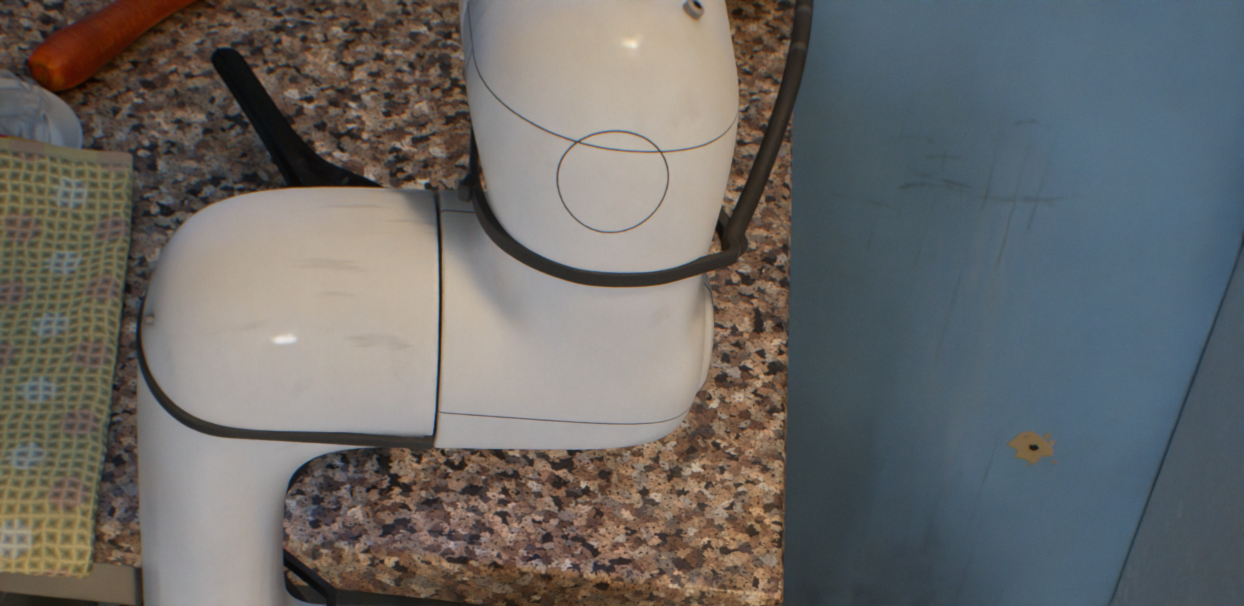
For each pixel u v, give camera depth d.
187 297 0.797
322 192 0.816
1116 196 1.813
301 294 0.792
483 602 1.267
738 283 1.396
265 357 0.795
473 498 1.275
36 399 1.268
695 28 0.756
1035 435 1.987
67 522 1.226
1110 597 2.122
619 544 1.268
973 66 1.735
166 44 1.462
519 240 0.778
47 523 1.225
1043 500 2.040
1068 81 1.741
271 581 0.893
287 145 1.393
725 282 1.396
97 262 1.329
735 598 1.260
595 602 1.264
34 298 1.311
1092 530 2.064
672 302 0.795
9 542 1.222
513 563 1.252
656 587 1.256
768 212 1.436
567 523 1.272
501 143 0.762
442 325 0.800
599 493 1.288
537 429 0.824
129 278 1.342
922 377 1.947
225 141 1.417
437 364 0.803
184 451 0.820
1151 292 1.877
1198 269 1.859
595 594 1.260
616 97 0.744
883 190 1.816
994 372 1.941
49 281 1.319
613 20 0.744
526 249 0.777
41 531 1.224
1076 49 1.722
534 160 0.757
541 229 0.770
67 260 1.331
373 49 1.482
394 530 1.256
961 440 1.995
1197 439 1.900
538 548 1.260
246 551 0.859
